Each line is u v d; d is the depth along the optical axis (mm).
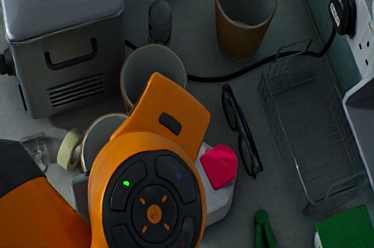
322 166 1049
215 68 1105
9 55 1001
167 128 568
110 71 996
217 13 1032
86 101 1040
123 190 416
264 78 1038
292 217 1013
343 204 1026
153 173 423
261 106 1083
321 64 1121
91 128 926
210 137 1056
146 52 992
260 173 1038
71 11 875
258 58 1118
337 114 1061
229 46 1069
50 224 452
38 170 477
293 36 1139
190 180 433
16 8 871
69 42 903
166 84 578
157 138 449
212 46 1121
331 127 1076
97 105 1065
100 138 961
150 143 436
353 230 953
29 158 477
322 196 1021
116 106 1066
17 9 871
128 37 1117
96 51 907
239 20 1139
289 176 1028
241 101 1084
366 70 899
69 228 461
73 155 1013
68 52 921
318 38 1136
